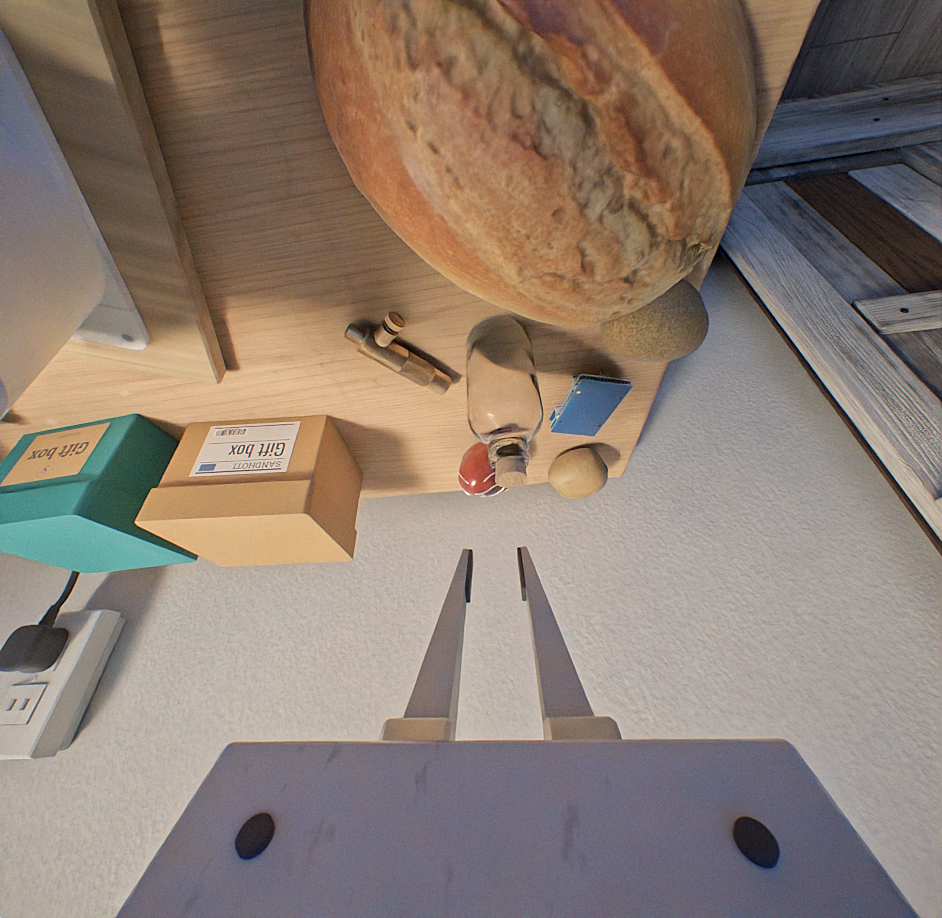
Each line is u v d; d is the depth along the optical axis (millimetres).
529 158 90
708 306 531
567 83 85
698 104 87
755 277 484
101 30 113
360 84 93
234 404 274
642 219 106
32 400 265
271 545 281
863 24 697
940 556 324
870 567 327
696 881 58
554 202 97
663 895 57
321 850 65
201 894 61
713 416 430
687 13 79
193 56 128
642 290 127
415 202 105
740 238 529
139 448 276
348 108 99
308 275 193
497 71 83
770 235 524
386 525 408
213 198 163
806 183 608
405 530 401
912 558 326
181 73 131
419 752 79
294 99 137
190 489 252
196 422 288
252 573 397
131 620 385
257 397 268
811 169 611
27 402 266
